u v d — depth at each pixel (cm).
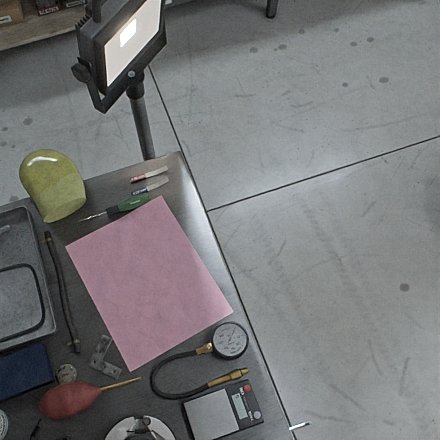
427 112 195.2
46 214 83.6
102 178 90.3
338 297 168.7
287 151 190.5
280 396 157.4
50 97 203.3
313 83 202.0
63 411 71.2
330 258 174.0
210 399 73.9
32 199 86.0
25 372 75.7
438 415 153.9
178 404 75.4
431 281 169.8
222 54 208.9
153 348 78.5
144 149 109.9
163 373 77.1
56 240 86.0
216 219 180.8
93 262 84.2
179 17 217.2
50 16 194.2
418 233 176.5
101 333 79.7
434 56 205.2
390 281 170.3
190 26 215.1
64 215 86.7
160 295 81.7
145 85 204.1
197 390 75.2
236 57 208.1
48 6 190.7
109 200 88.6
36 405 75.9
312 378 159.1
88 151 193.2
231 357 75.2
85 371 77.6
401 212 179.7
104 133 196.1
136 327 79.9
